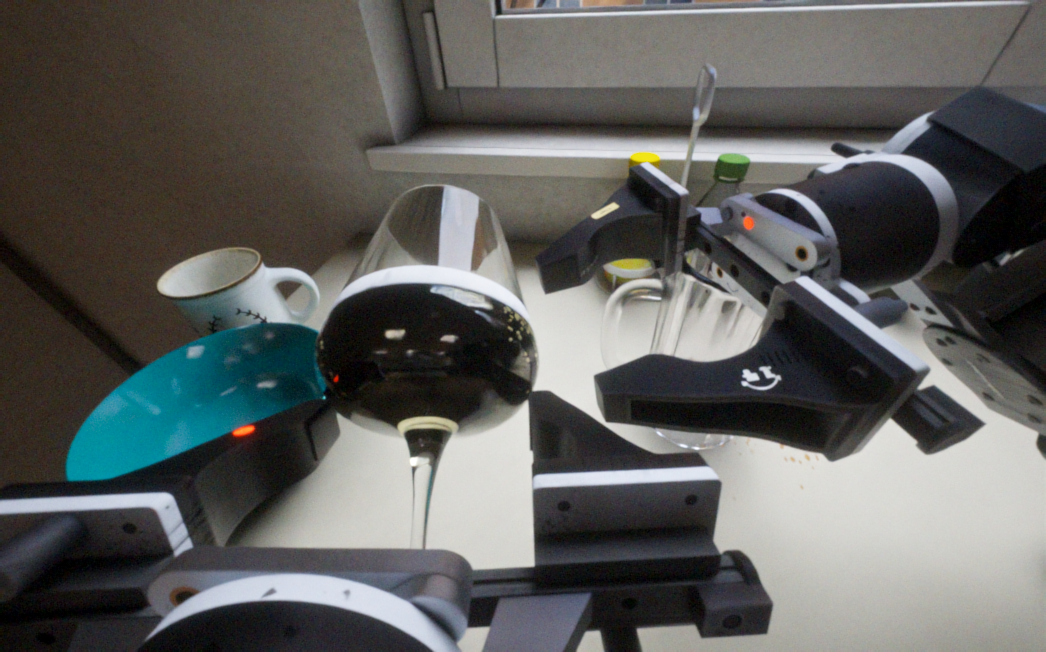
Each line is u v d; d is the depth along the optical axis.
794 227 0.141
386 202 0.533
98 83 0.487
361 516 0.263
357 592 0.059
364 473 0.286
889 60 0.407
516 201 0.500
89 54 0.464
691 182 0.448
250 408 0.322
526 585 0.081
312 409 0.146
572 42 0.442
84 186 0.604
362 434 0.312
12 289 0.734
